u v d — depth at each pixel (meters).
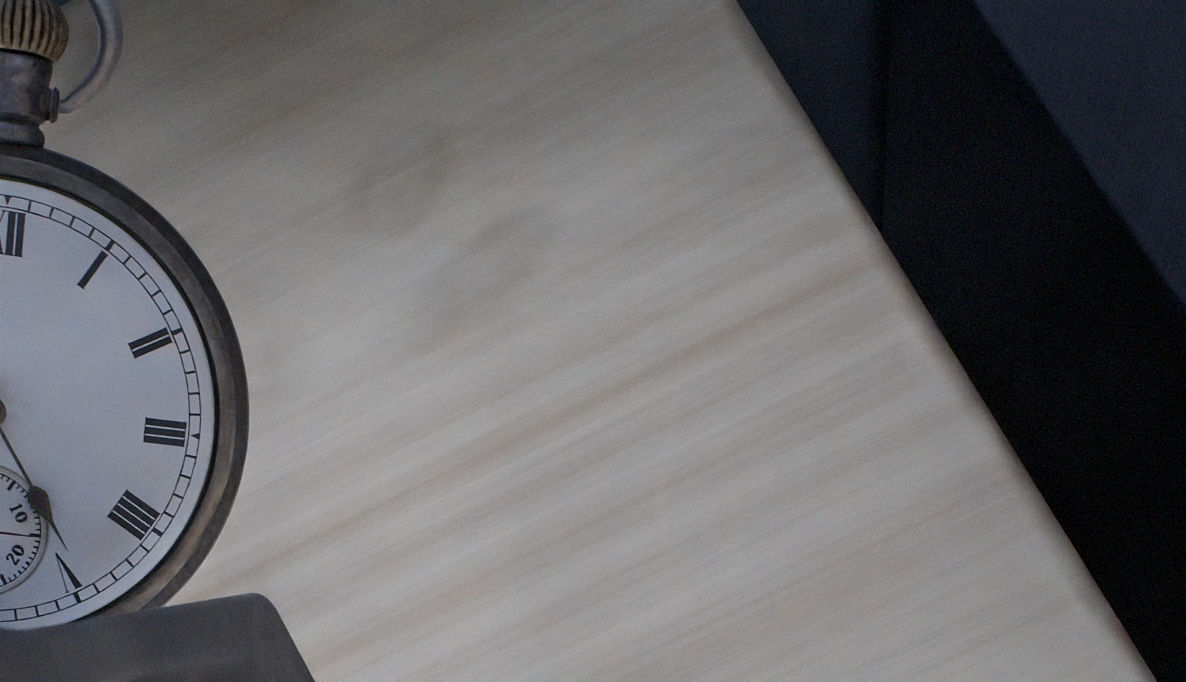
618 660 0.200
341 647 0.208
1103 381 0.311
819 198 0.210
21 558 0.159
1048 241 0.305
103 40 0.156
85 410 0.159
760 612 0.198
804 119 0.215
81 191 0.156
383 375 0.217
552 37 0.225
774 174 0.212
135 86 0.239
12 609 0.160
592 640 0.201
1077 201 0.284
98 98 0.240
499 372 0.214
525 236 0.218
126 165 0.235
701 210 0.213
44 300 0.156
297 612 0.211
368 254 0.223
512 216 0.219
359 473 0.214
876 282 0.205
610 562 0.203
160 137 0.235
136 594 0.163
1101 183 0.272
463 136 0.224
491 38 0.227
